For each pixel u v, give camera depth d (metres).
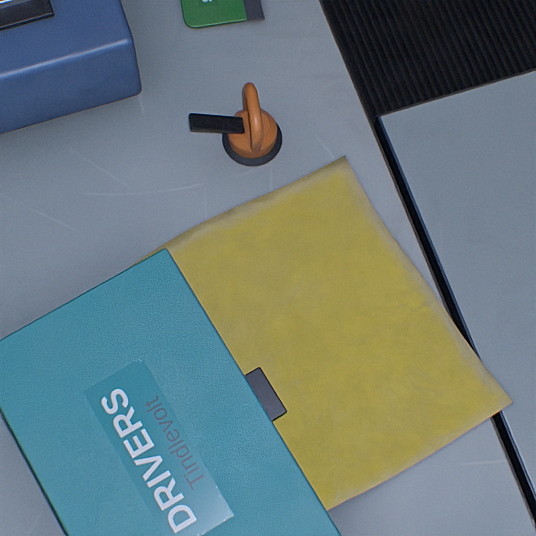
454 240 0.698
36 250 0.684
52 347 0.615
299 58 0.737
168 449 0.598
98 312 0.622
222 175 0.706
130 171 0.705
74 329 0.619
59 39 0.646
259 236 0.692
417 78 1.614
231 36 0.740
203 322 0.621
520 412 0.663
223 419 0.604
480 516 0.642
